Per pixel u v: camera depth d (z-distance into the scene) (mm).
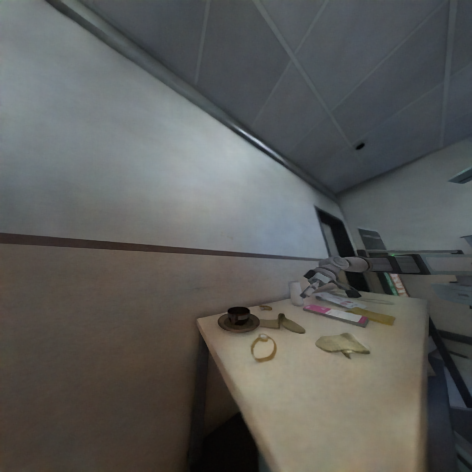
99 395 308
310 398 184
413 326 409
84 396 297
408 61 860
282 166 1453
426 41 784
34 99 428
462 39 777
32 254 323
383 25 732
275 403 177
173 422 359
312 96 1036
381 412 166
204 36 766
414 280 1470
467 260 391
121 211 458
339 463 123
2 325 272
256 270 717
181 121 785
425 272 373
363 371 231
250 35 764
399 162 1686
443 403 459
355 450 131
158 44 795
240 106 1101
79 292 344
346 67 886
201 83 963
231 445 350
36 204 354
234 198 817
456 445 394
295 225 1152
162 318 422
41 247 334
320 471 118
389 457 127
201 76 928
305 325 415
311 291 329
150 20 718
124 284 398
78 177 423
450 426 393
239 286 622
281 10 690
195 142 791
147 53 821
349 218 2142
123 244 430
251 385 204
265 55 836
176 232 541
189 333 448
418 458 129
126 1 667
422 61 860
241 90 1001
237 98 1049
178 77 920
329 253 1353
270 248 849
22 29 477
